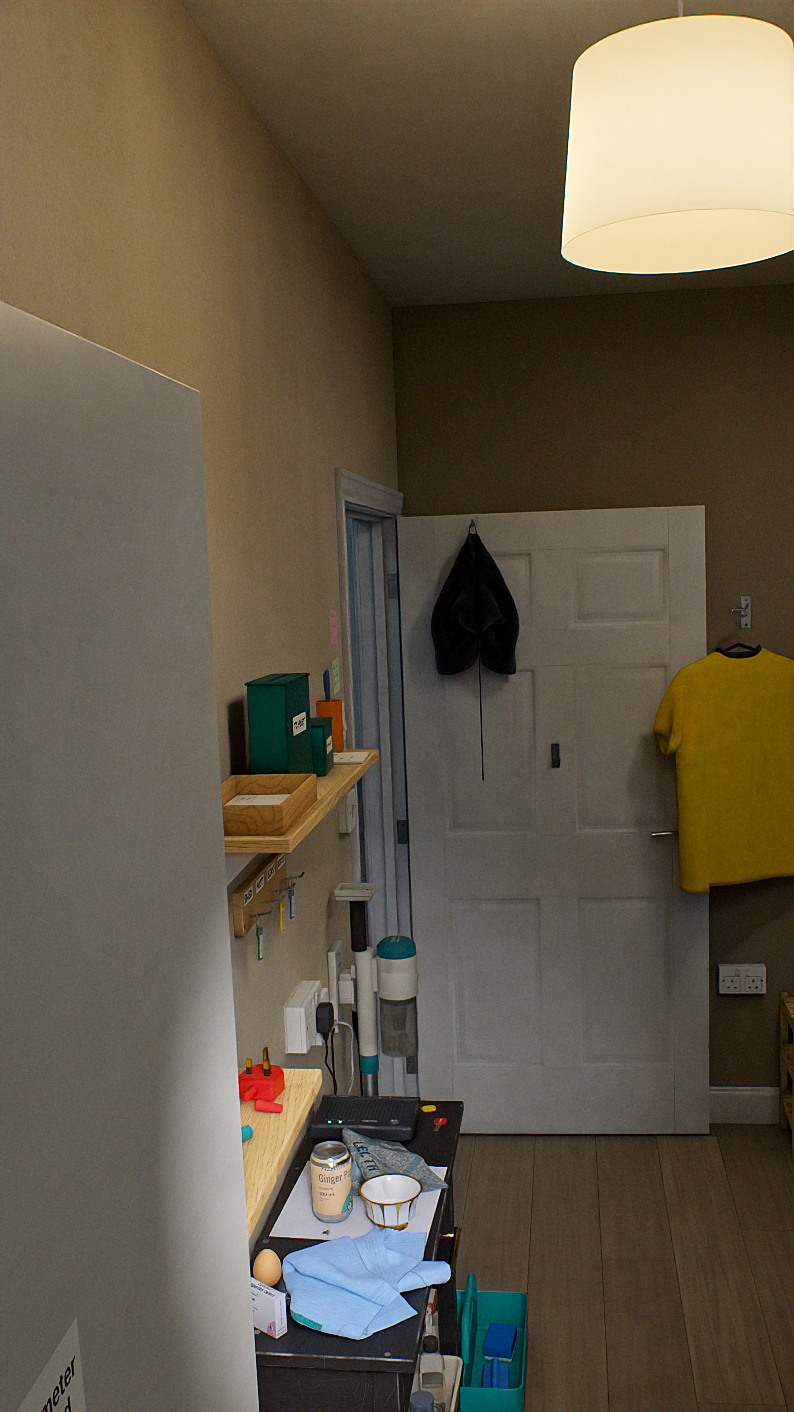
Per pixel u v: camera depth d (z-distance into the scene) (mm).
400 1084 3990
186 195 1709
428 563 3748
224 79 1917
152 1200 615
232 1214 758
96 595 562
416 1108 2286
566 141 2337
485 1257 3242
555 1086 3904
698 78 1229
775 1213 3395
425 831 3846
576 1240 3306
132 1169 589
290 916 2113
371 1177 1963
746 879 3701
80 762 539
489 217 2843
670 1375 2727
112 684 580
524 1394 2650
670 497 3767
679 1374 2729
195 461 719
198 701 715
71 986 523
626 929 3825
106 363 580
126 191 1468
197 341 1750
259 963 2020
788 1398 2629
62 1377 499
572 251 1434
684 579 3683
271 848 1566
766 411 3701
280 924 2040
